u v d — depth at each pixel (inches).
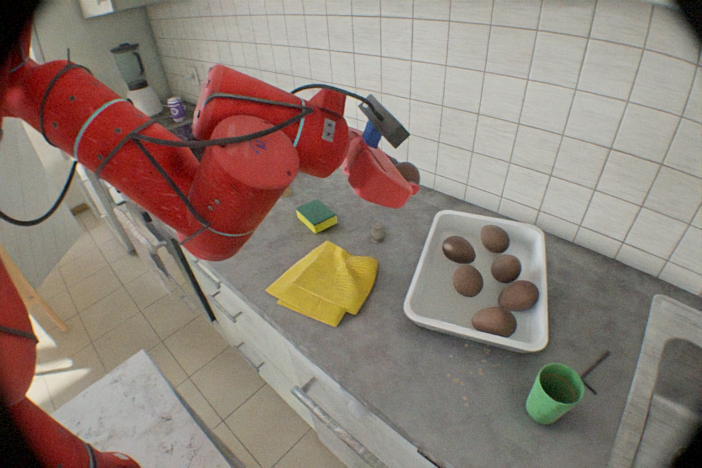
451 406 20.56
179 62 68.03
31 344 9.81
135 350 65.16
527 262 29.96
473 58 29.42
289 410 55.44
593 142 26.20
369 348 24.11
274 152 14.76
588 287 27.29
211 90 14.71
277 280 29.59
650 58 20.56
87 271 84.19
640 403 19.25
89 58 62.67
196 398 57.29
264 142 14.70
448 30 29.55
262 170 13.92
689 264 24.97
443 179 38.53
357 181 19.35
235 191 14.08
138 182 15.64
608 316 24.86
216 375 60.80
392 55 34.77
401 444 24.32
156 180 15.90
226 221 15.78
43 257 65.47
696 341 22.03
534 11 24.19
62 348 65.28
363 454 25.45
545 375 19.39
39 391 57.00
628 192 26.10
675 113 21.10
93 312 73.14
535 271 27.92
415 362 23.08
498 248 29.84
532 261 29.63
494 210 36.06
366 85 39.08
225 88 14.98
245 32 48.71
